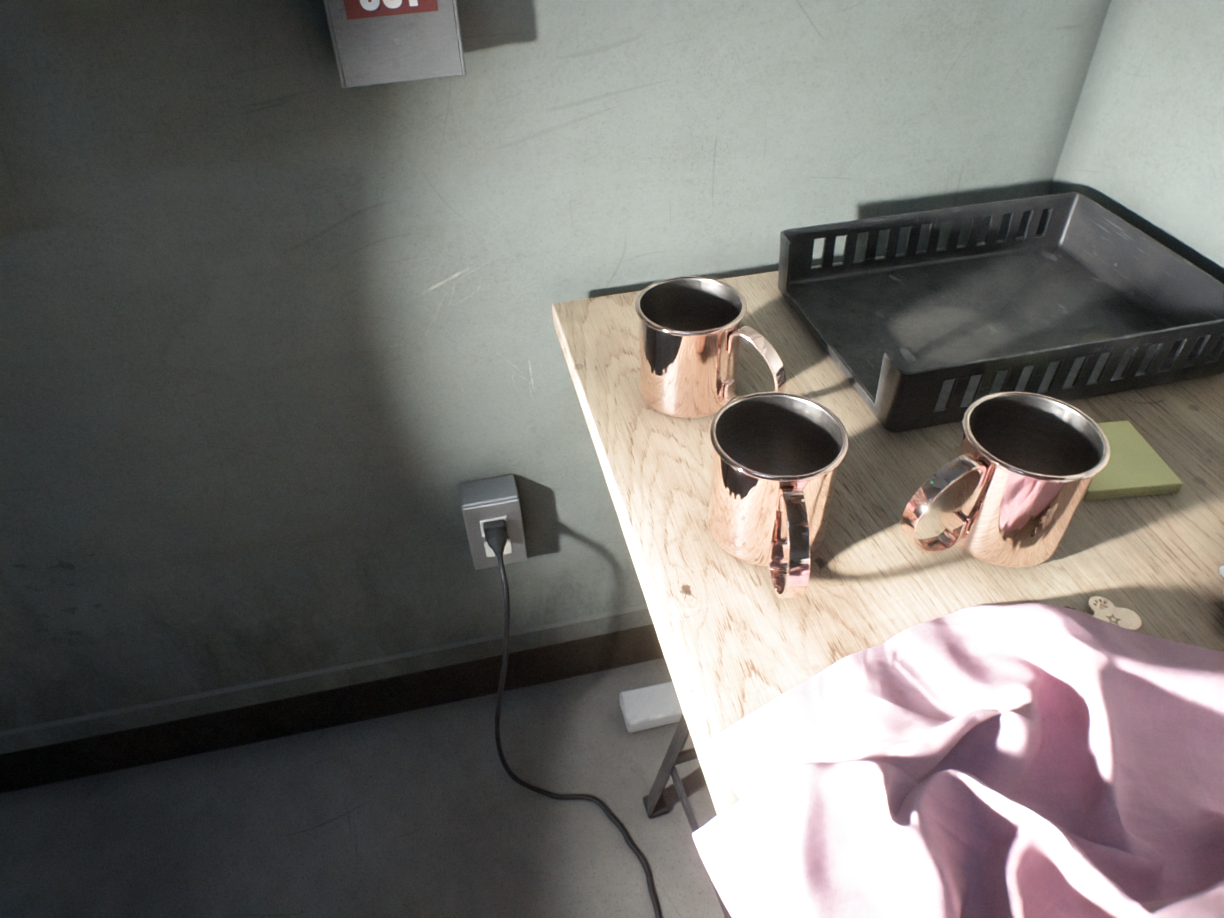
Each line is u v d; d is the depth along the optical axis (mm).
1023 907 381
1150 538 581
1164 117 777
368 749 1279
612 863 1136
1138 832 425
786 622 538
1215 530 584
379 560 1094
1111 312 797
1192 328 670
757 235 901
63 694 1126
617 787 1220
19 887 1130
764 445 604
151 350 830
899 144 867
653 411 710
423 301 863
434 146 762
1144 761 454
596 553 1181
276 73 693
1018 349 755
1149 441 659
